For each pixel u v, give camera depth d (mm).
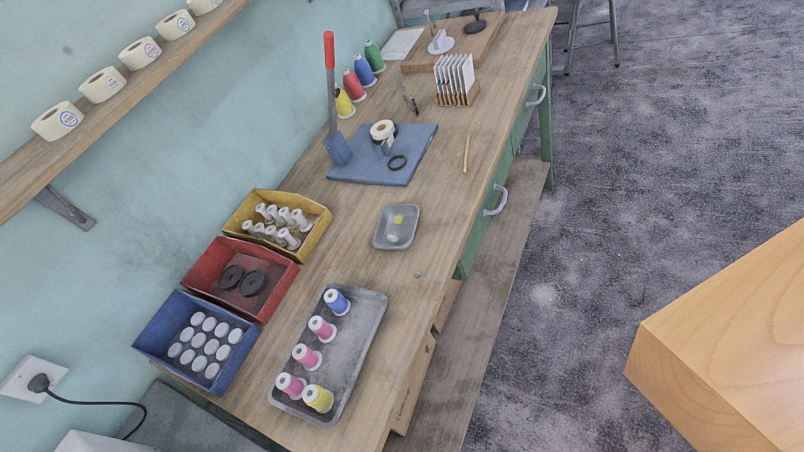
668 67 2111
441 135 1078
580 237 1678
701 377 831
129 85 683
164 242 935
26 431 760
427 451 1212
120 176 832
